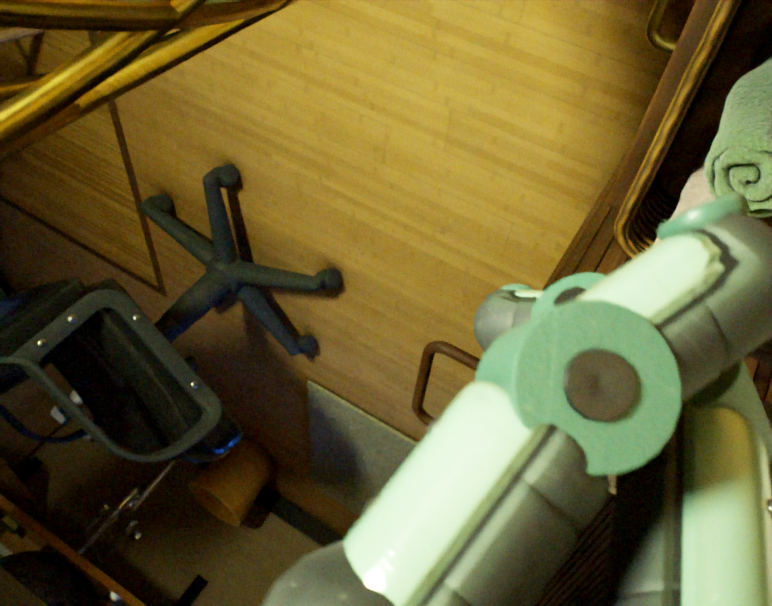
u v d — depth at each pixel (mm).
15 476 2717
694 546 56
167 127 1710
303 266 1792
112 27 164
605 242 581
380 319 1762
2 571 2848
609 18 961
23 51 1839
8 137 177
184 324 1707
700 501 59
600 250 575
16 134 177
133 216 2121
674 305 57
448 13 1089
